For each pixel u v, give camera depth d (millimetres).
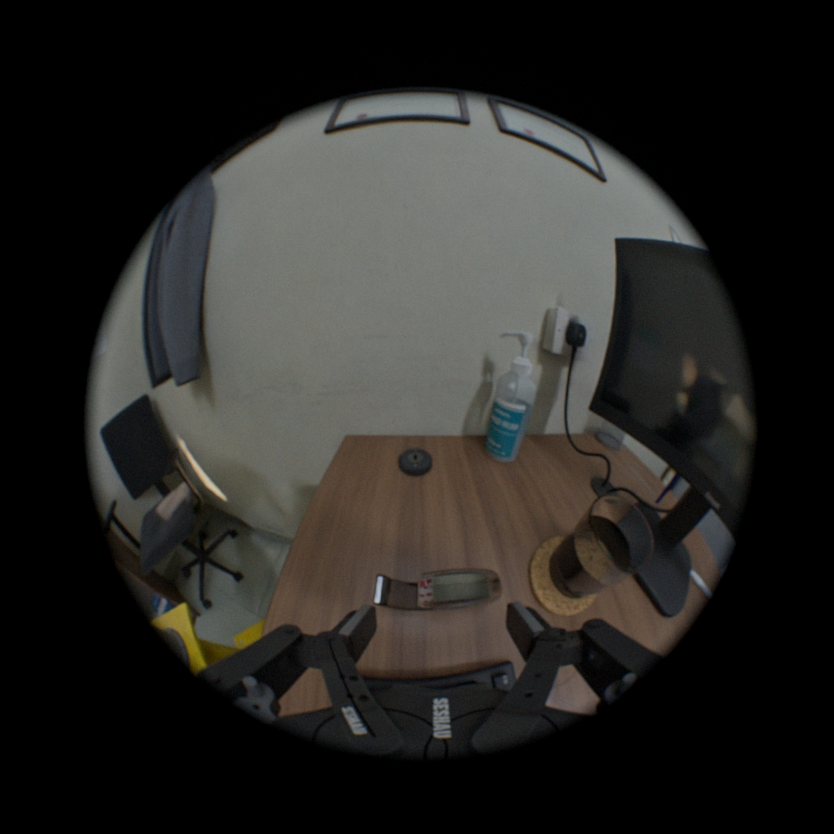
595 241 152
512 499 231
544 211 146
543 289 239
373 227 190
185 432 386
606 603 72
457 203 164
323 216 163
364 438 362
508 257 215
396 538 186
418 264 231
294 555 148
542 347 297
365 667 61
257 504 576
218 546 546
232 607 298
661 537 87
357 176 119
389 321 280
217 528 643
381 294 256
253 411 355
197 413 346
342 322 276
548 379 329
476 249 213
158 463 284
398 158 98
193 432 386
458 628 99
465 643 85
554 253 196
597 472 255
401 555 168
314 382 329
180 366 166
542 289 239
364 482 261
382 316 275
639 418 138
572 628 68
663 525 93
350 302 259
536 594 112
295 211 142
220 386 312
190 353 187
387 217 181
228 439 400
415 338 296
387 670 62
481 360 315
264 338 272
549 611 94
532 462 297
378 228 192
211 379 298
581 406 360
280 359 299
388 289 252
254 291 217
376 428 384
